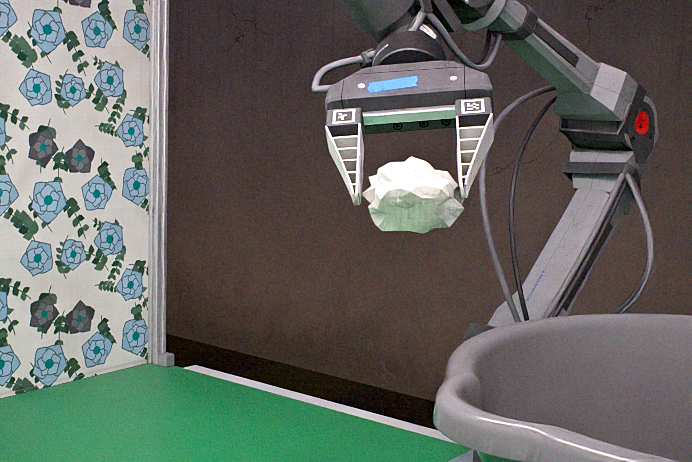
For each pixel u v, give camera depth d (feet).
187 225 17.275
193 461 3.393
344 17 14.696
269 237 16.026
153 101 4.511
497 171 13.229
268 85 15.787
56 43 4.088
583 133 3.334
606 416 2.211
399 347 14.504
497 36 3.012
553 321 2.173
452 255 13.790
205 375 4.487
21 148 4.003
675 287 11.790
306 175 15.414
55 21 4.073
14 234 4.017
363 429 3.795
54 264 4.190
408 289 14.320
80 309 4.324
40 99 4.053
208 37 16.584
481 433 1.457
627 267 12.158
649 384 2.235
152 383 4.330
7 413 3.846
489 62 2.920
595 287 12.450
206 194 16.904
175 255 17.538
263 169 15.997
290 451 3.524
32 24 3.987
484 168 3.028
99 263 4.383
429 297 14.094
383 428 3.815
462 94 2.453
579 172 3.380
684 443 2.228
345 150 2.361
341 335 15.202
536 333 2.122
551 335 2.151
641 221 12.000
